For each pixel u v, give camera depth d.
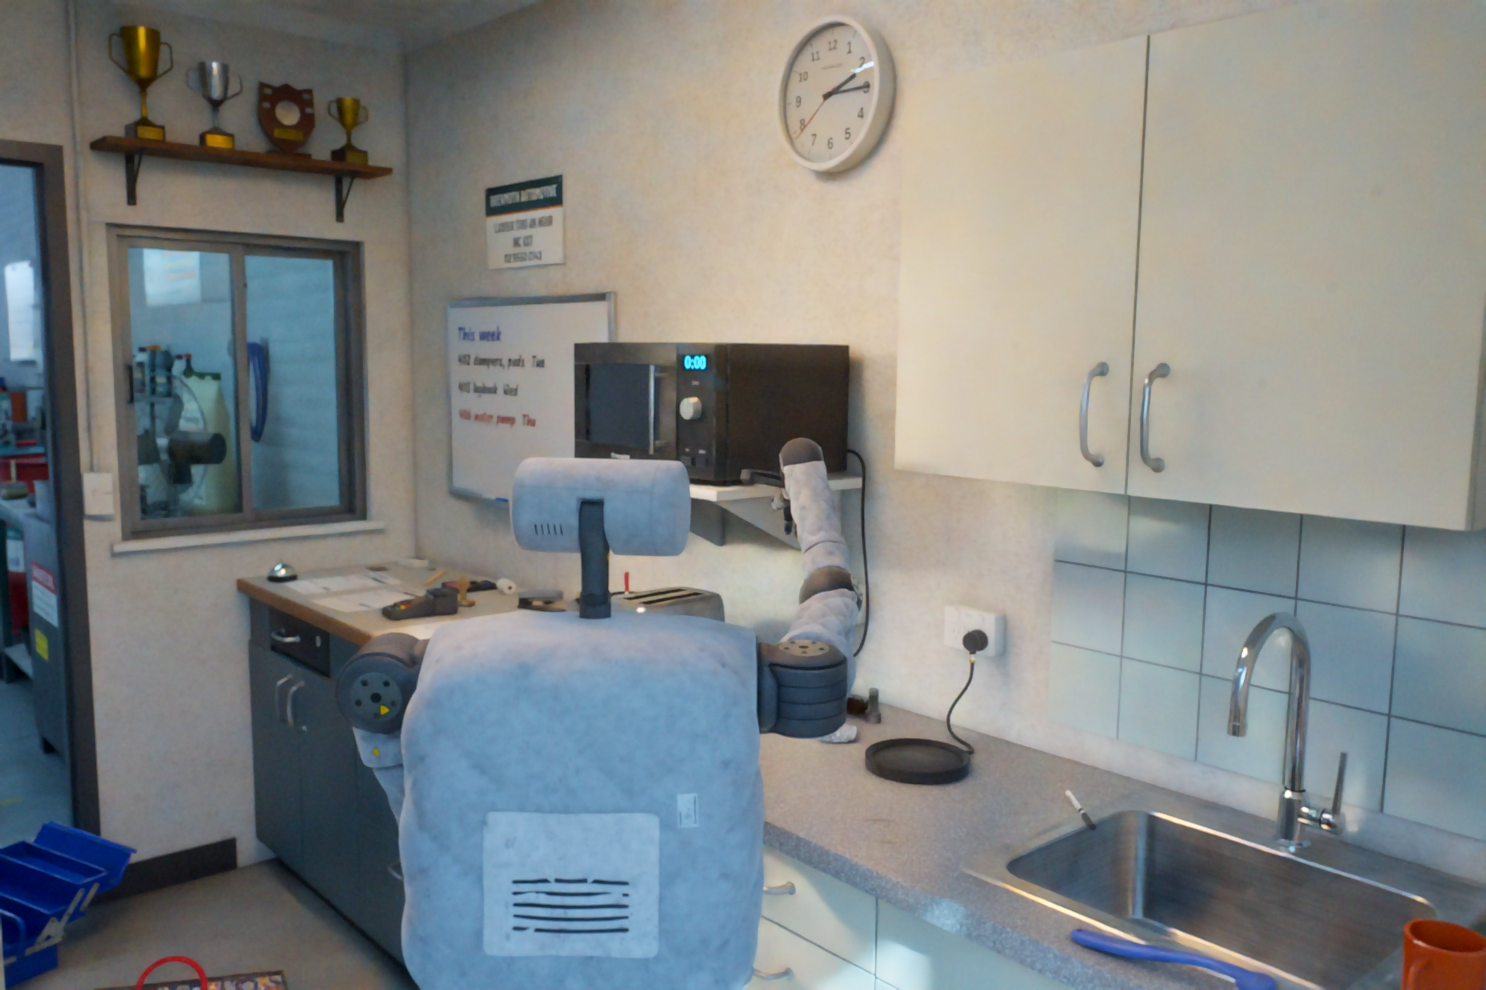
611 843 1.270
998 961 1.580
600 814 1.269
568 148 3.206
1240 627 1.888
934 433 1.932
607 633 1.346
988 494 2.247
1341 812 1.727
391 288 3.913
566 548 1.449
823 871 1.762
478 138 3.554
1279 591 1.837
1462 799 1.665
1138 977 1.397
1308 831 1.835
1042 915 1.549
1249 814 1.901
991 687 2.274
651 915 1.277
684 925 1.278
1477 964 1.267
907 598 2.416
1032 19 2.103
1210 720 1.936
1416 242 1.379
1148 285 1.634
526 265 3.394
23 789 4.411
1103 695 2.082
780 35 2.574
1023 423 1.802
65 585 3.397
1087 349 1.711
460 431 3.739
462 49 3.587
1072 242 1.717
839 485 2.426
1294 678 1.756
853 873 1.715
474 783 1.273
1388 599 1.719
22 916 3.189
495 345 3.542
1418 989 1.294
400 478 3.999
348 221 3.799
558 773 1.270
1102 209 1.678
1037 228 1.760
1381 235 1.407
